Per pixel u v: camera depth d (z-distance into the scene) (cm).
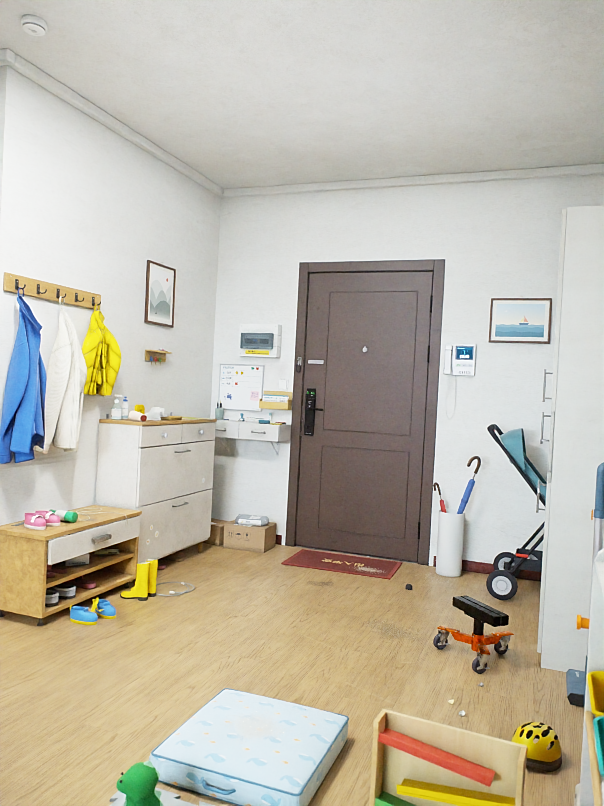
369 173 459.4
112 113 378.5
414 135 388.3
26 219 332.0
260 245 507.1
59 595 331.7
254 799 183.6
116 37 294.5
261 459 506.7
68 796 186.4
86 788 190.5
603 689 159.9
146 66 320.1
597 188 423.1
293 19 273.0
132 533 370.3
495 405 445.3
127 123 392.1
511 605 380.7
